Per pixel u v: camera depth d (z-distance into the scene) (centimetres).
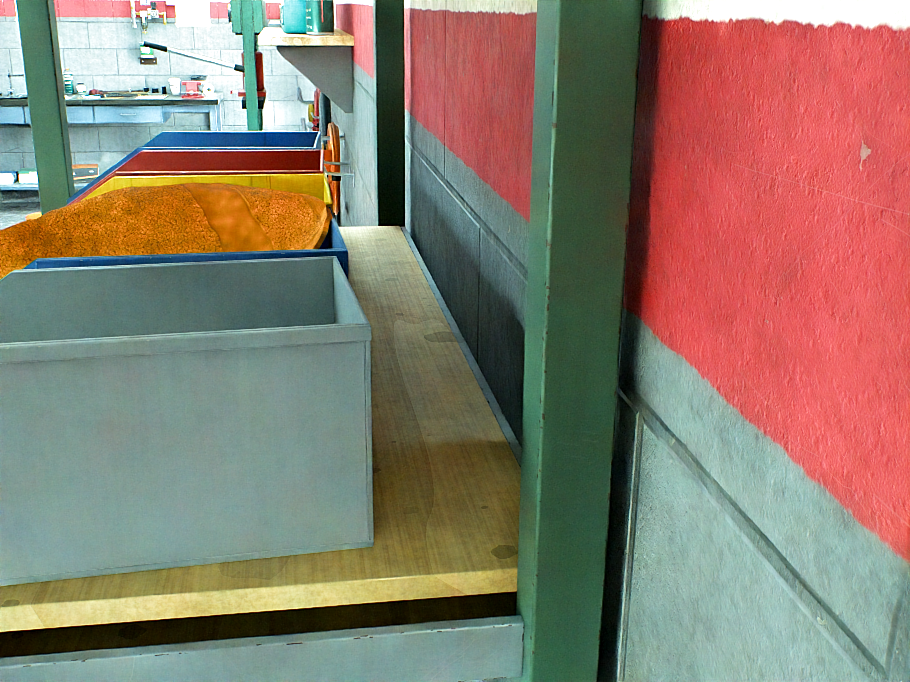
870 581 27.6
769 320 32.9
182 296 61.1
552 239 42.9
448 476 62.0
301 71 246.6
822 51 29.0
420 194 123.0
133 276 60.1
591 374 45.2
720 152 36.2
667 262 41.8
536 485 46.8
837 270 28.7
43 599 48.8
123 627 54.6
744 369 34.9
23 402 47.2
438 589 51.7
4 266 69.7
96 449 48.8
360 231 128.1
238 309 62.1
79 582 50.3
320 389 50.4
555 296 43.7
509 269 73.0
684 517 41.0
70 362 47.2
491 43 76.3
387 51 124.6
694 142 38.5
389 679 50.3
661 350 42.9
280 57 829.2
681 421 41.0
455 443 66.7
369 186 206.0
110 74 812.9
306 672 49.4
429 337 87.8
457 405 73.0
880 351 26.7
